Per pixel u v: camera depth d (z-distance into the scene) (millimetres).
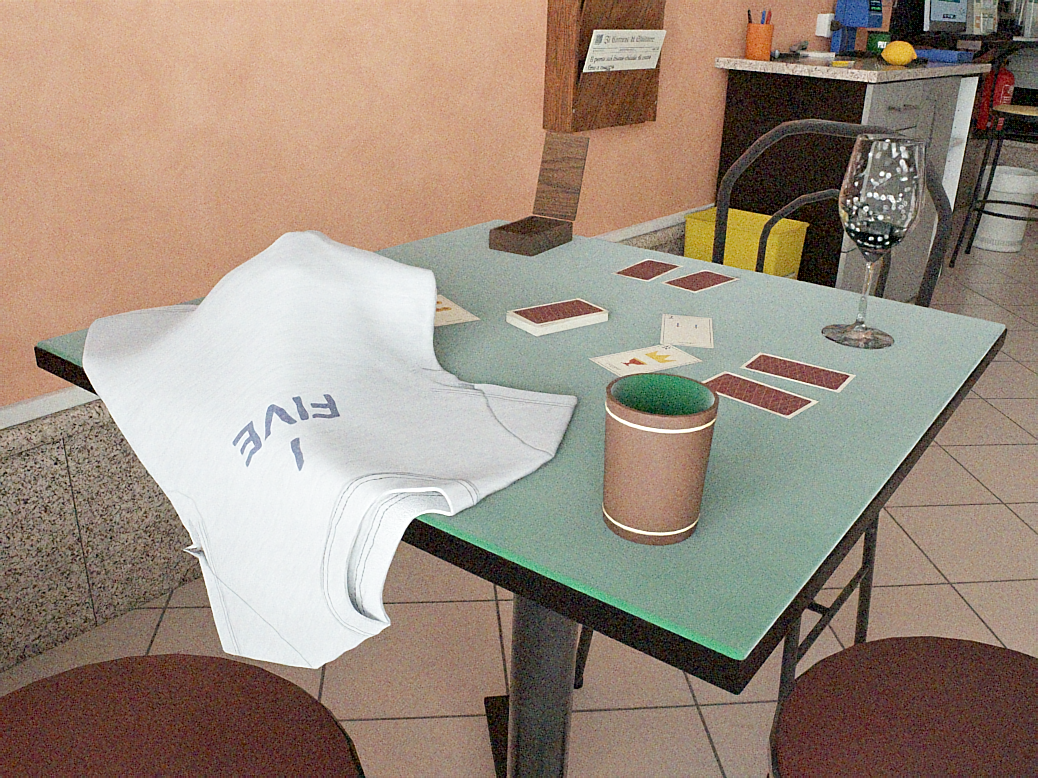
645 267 1152
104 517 1576
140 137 1465
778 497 628
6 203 1331
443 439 679
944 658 909
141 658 874
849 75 2544
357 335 764
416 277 803
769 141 1454
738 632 491
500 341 890
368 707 1468
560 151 1257
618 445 553
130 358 784
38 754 750
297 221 1752
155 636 1606
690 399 585
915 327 976
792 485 644
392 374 771
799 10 3140
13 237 1352
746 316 988
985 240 4475
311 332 734
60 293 1432
